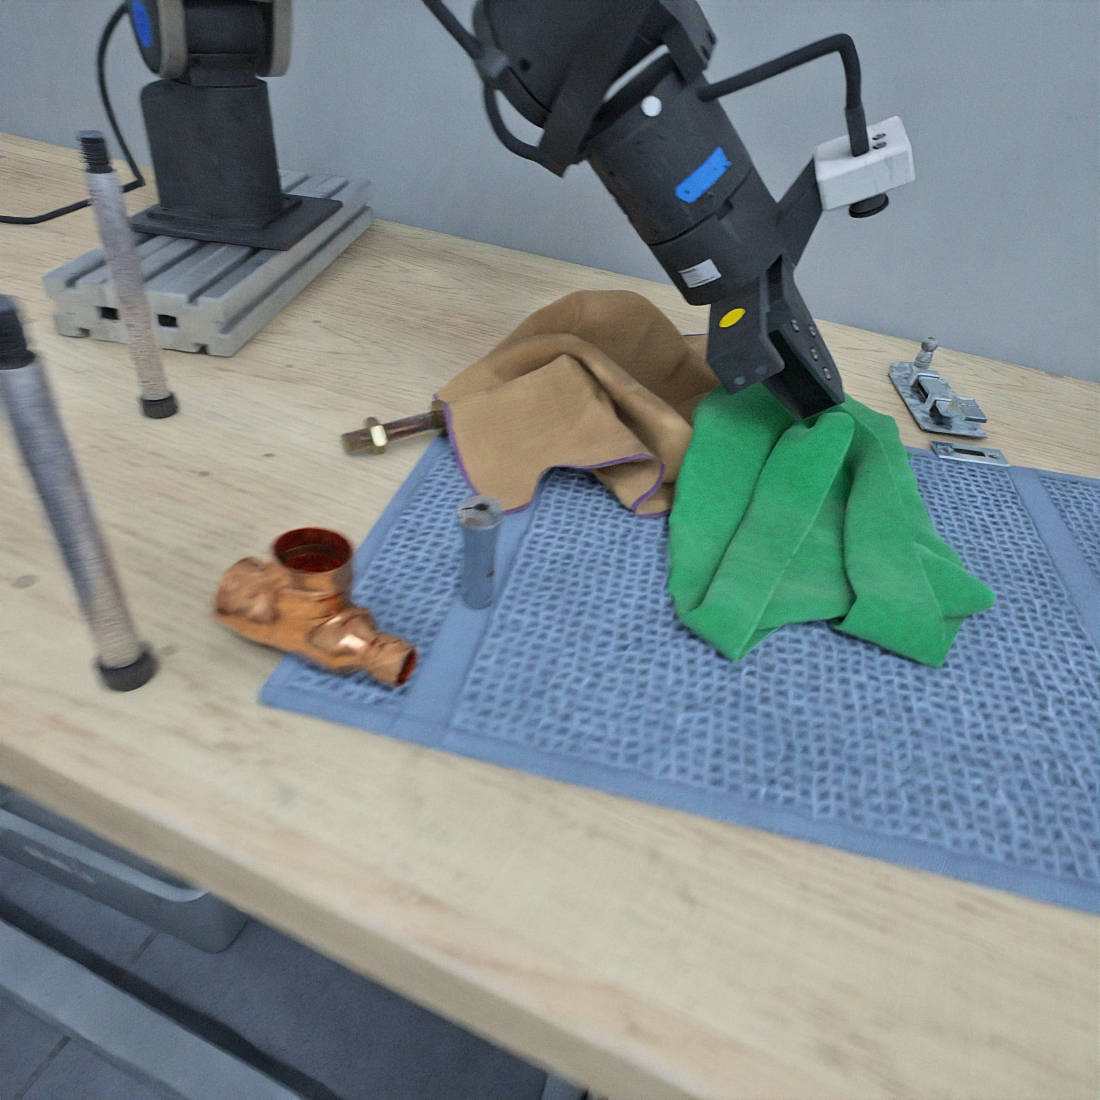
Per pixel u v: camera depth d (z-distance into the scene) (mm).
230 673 299
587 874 247
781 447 416
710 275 345
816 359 380
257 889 250
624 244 714
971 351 649
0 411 217
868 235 631
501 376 468
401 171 761
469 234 769
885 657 336
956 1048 216
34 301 552
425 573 352
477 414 422
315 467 417
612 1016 215
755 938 236
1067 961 239
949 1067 212
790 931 239
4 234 652
